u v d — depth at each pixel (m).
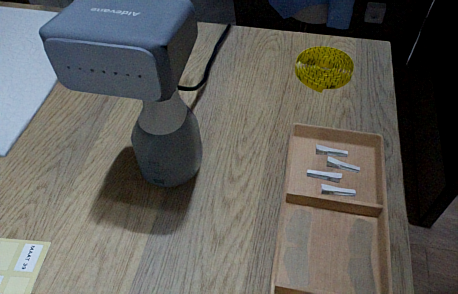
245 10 2.041
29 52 0.728
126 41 0.305
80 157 0.581
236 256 0.481
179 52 0.348
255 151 0.583
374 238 0.486
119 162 0.574
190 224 0.509
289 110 0.635
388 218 0.510
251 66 0.705
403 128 1.815
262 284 0.459
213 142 0.595
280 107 0.639
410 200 1.576
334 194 0.525
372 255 0.473
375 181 0.538
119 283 0.462
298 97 0.653
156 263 0.477
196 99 0.654
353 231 0.492
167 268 0.473
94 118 0.630
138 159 0.516
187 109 0.509
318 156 0.568
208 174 0.558
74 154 0.585
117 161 0.575
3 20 0.795
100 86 0.345
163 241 0.495
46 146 0.595
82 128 0.617
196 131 0.516
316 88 0.658
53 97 0.662
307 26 1.370
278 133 0.604
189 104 0.647
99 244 0.494
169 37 0.320
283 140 0.595
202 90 0.668
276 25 2.073
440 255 1.429
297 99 0.650
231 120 0.623
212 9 1.570
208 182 0.550
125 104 0.649
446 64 1.507
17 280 0.465
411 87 1.930
